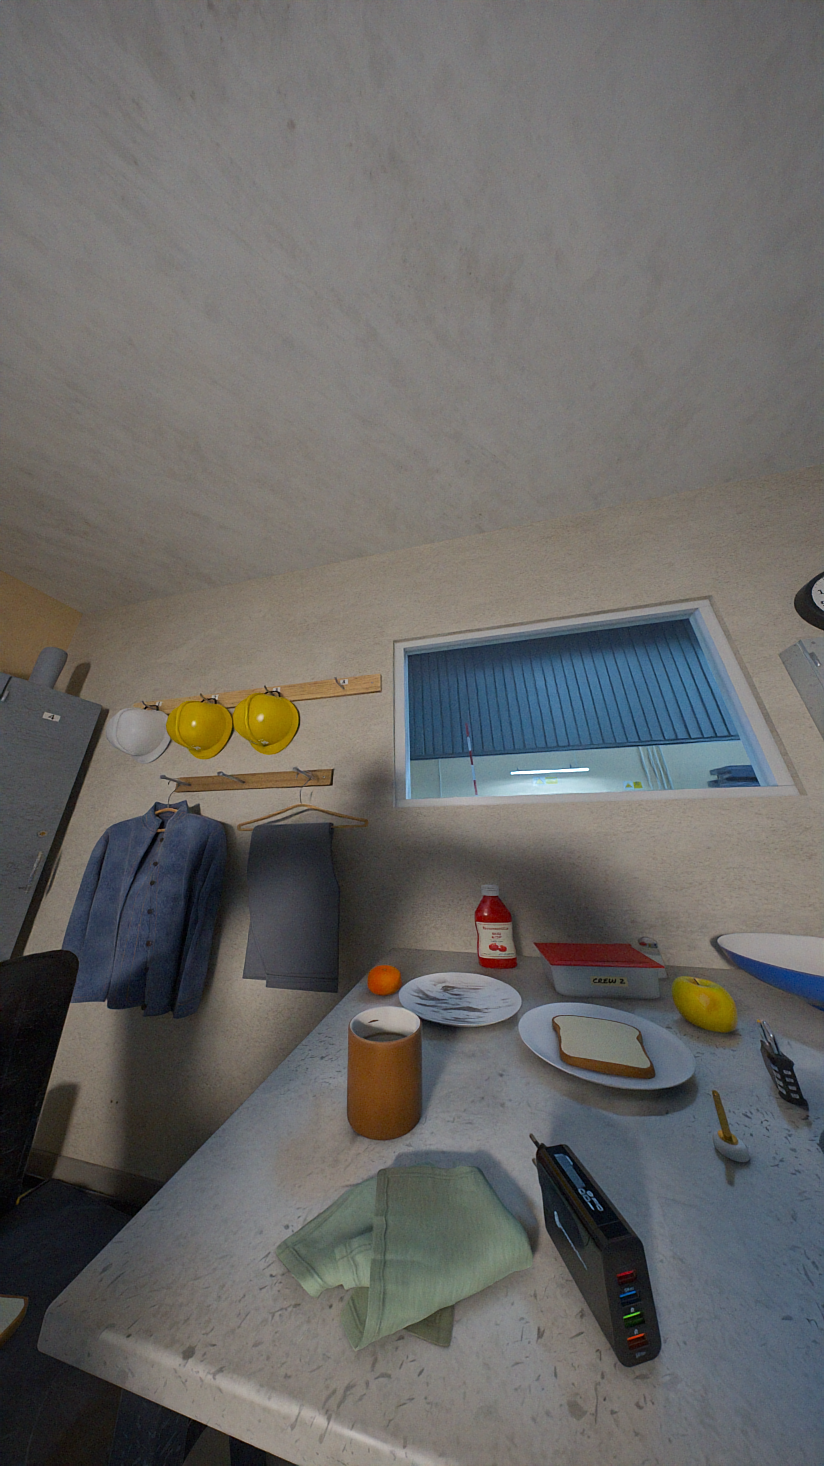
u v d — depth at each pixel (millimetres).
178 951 948
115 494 1228
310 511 1300
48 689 1296
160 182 645
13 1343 364
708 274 758
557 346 867
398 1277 212
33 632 1656
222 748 1289
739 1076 406
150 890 1029
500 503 1276
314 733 1225
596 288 776
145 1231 252
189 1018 965
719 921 776
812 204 675
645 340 858
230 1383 182
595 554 1229
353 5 509
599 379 931
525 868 908
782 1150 311
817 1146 315
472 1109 361
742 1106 362
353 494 1237
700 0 508
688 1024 518
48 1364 349
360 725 1193
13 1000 575
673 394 964
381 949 916
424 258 733
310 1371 185
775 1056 380
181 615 1664
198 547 1455
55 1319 208
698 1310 207
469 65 550
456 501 1267
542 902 870
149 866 1083
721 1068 420
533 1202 269
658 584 1126
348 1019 542
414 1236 234
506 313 811
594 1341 195
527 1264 226
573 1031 475
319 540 1427
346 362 892
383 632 1325
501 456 1118
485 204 671
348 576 1489
